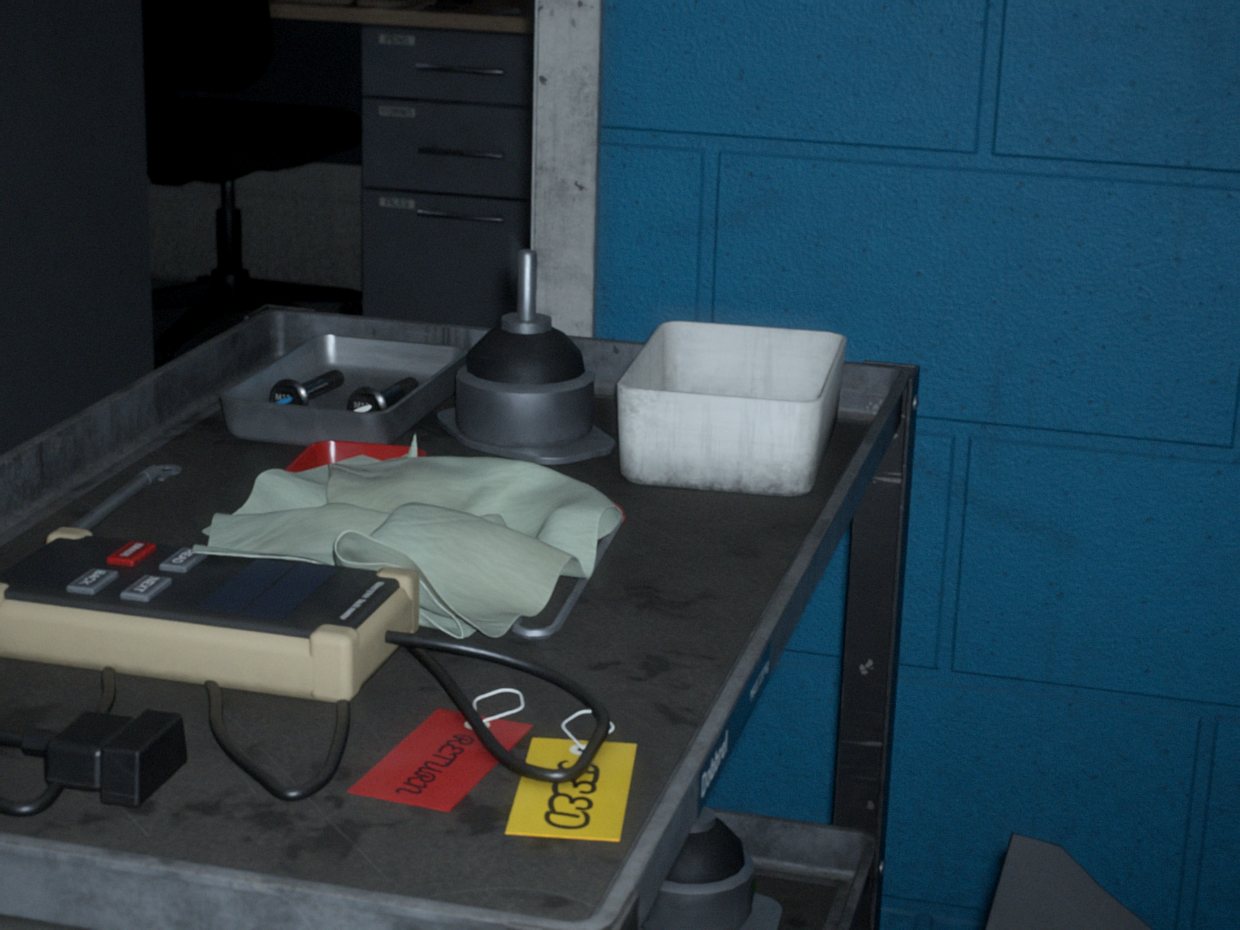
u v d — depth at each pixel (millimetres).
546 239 1917
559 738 971
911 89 1814
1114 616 1896
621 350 1491
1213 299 1800
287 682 996
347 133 4573
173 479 1297
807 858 1563
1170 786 1926
